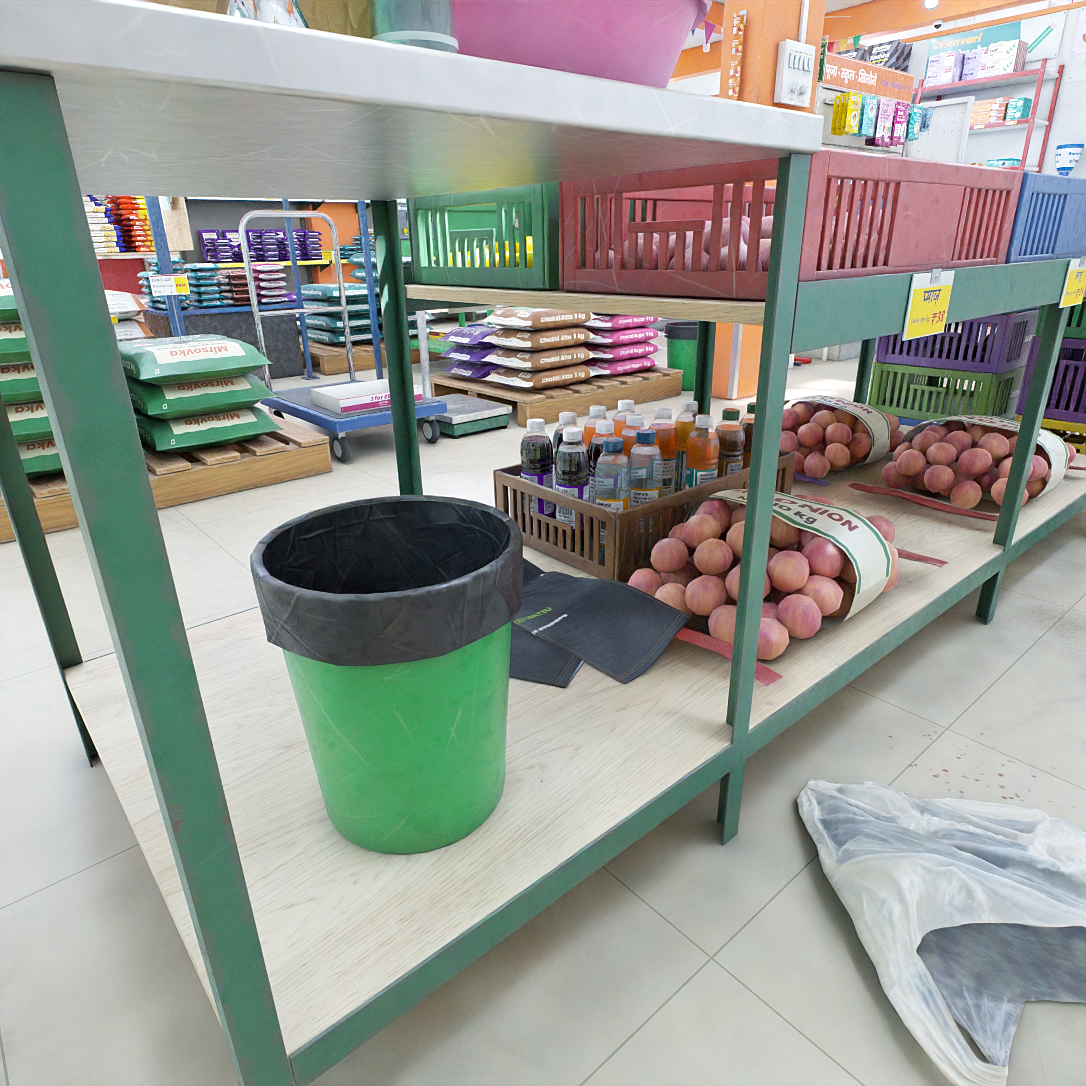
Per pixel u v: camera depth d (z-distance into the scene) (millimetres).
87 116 394
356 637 592
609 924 829
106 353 340
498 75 419
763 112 576
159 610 389
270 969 612
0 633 1494
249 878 701
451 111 408
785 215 649
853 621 1145
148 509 371
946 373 2243
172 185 823
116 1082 682
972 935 807
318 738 686
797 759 1085
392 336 1254
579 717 927
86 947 815
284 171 698
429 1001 749
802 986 756
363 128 453
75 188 316
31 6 283
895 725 1156
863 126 4288
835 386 3777
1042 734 1128
